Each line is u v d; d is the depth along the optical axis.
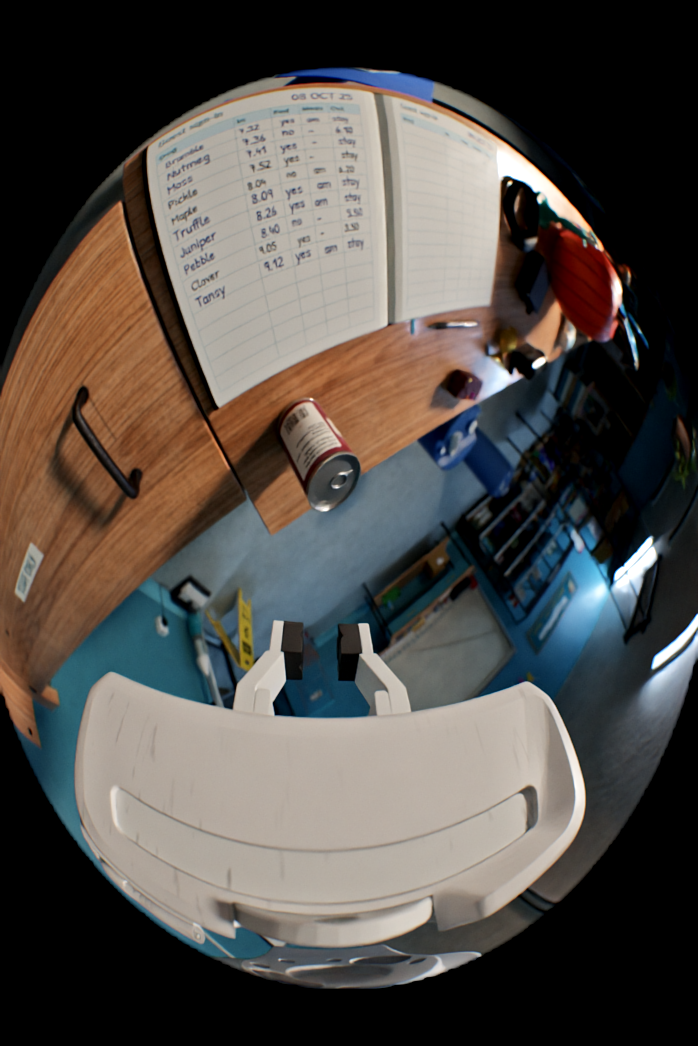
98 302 0.109
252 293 0.204
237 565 2.006
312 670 4.063
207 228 0.133
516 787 0.053
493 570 4.323
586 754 1.315
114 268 0.101
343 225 0.192
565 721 2.263
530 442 4.392
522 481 4.960
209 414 0.275
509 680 3.483
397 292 0.281
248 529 1.830
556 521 4.480
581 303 0.294
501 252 0.290
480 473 2.391
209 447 0.302
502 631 3.920
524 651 3.620
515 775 0.057
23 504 0.122
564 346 0.570
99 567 0.279
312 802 0.055
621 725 0.996
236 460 0.339
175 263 0.139
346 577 3.304
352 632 0.118
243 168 0.104
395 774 0.063
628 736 0.754
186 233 0.125
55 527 0.188
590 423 4.615
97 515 0.239
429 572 3.985
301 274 0.215
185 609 1.838
